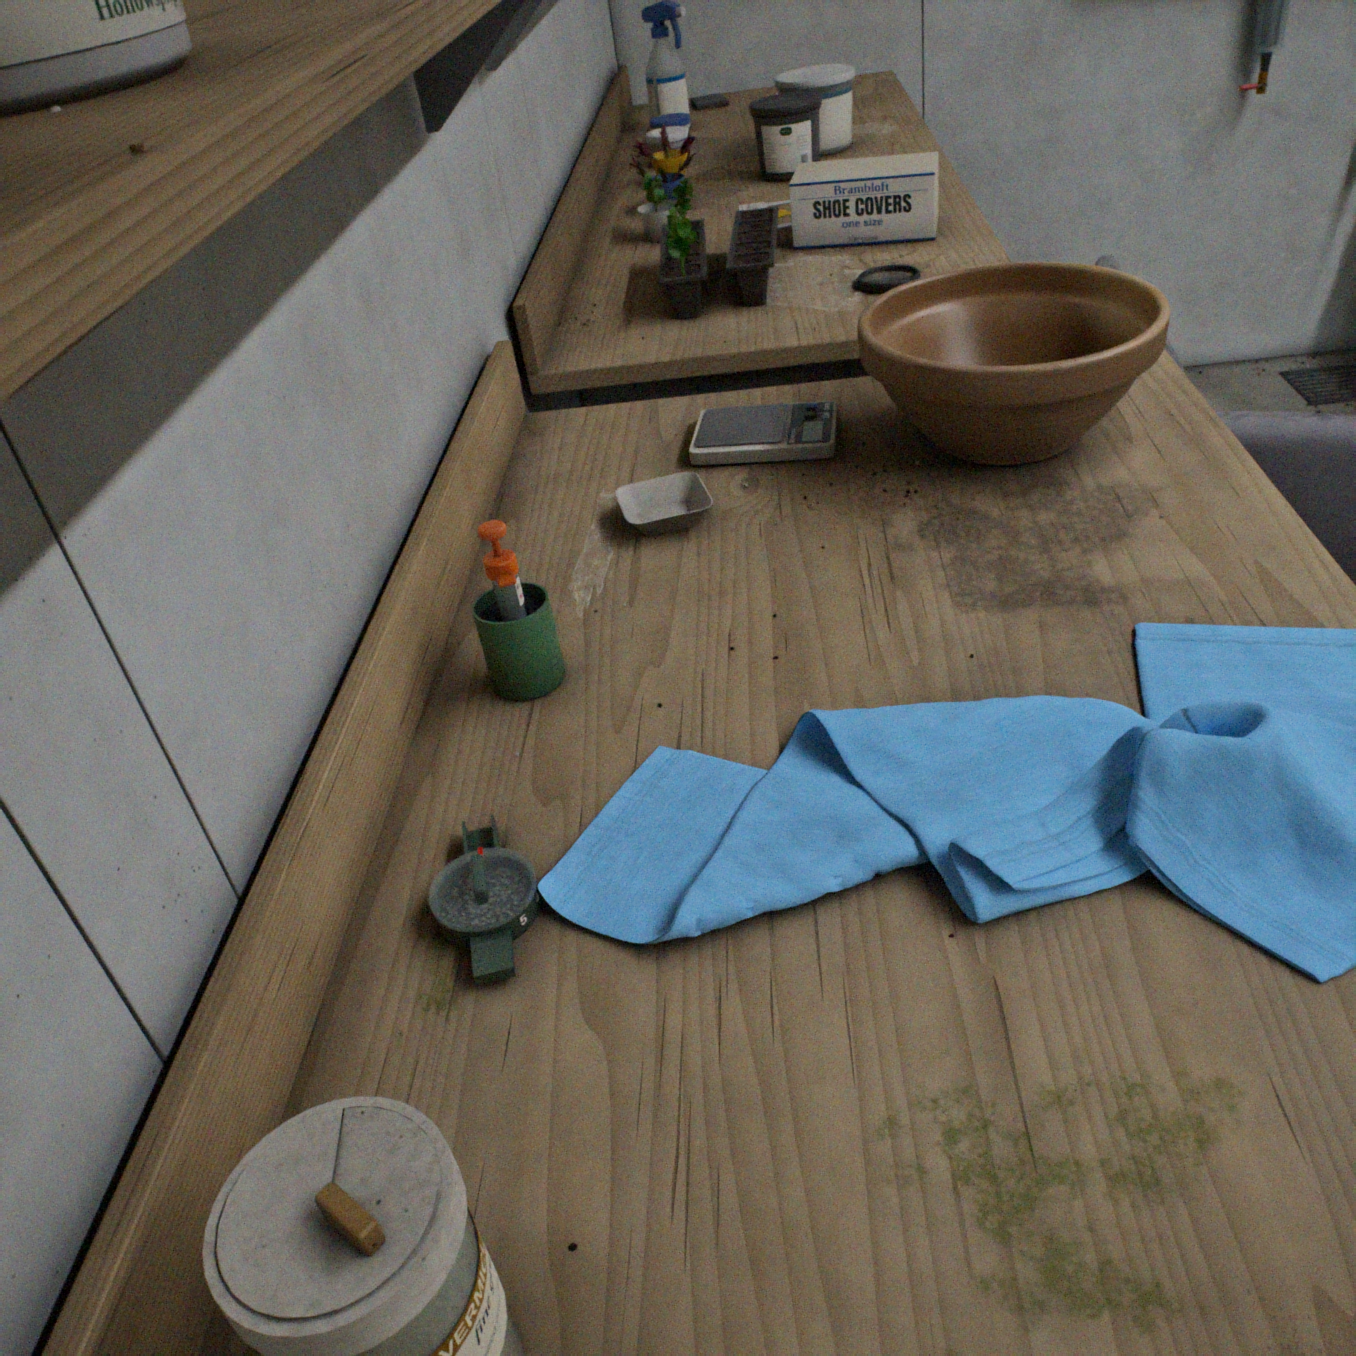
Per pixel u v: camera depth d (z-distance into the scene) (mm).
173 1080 561
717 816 785
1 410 504
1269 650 850
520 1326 536
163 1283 518
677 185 1852
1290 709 796
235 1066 596
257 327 760
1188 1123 573
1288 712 747
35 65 308
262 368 763
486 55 1099
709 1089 623
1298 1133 562
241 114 277
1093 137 2942
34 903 499
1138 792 698
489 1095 637
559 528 1153
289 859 679
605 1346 524
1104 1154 566
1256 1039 605
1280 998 623
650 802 805
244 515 721
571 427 1348
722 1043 645
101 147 253
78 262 206
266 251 783
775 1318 524
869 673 899
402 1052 668
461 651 998
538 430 1353
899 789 772
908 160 1739
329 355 878
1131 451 1129
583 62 2313
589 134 2225
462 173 1311
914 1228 549
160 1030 585
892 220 1720
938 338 1229
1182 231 3068
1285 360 3234
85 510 559
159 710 608
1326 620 879
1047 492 1087
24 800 499
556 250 1684
